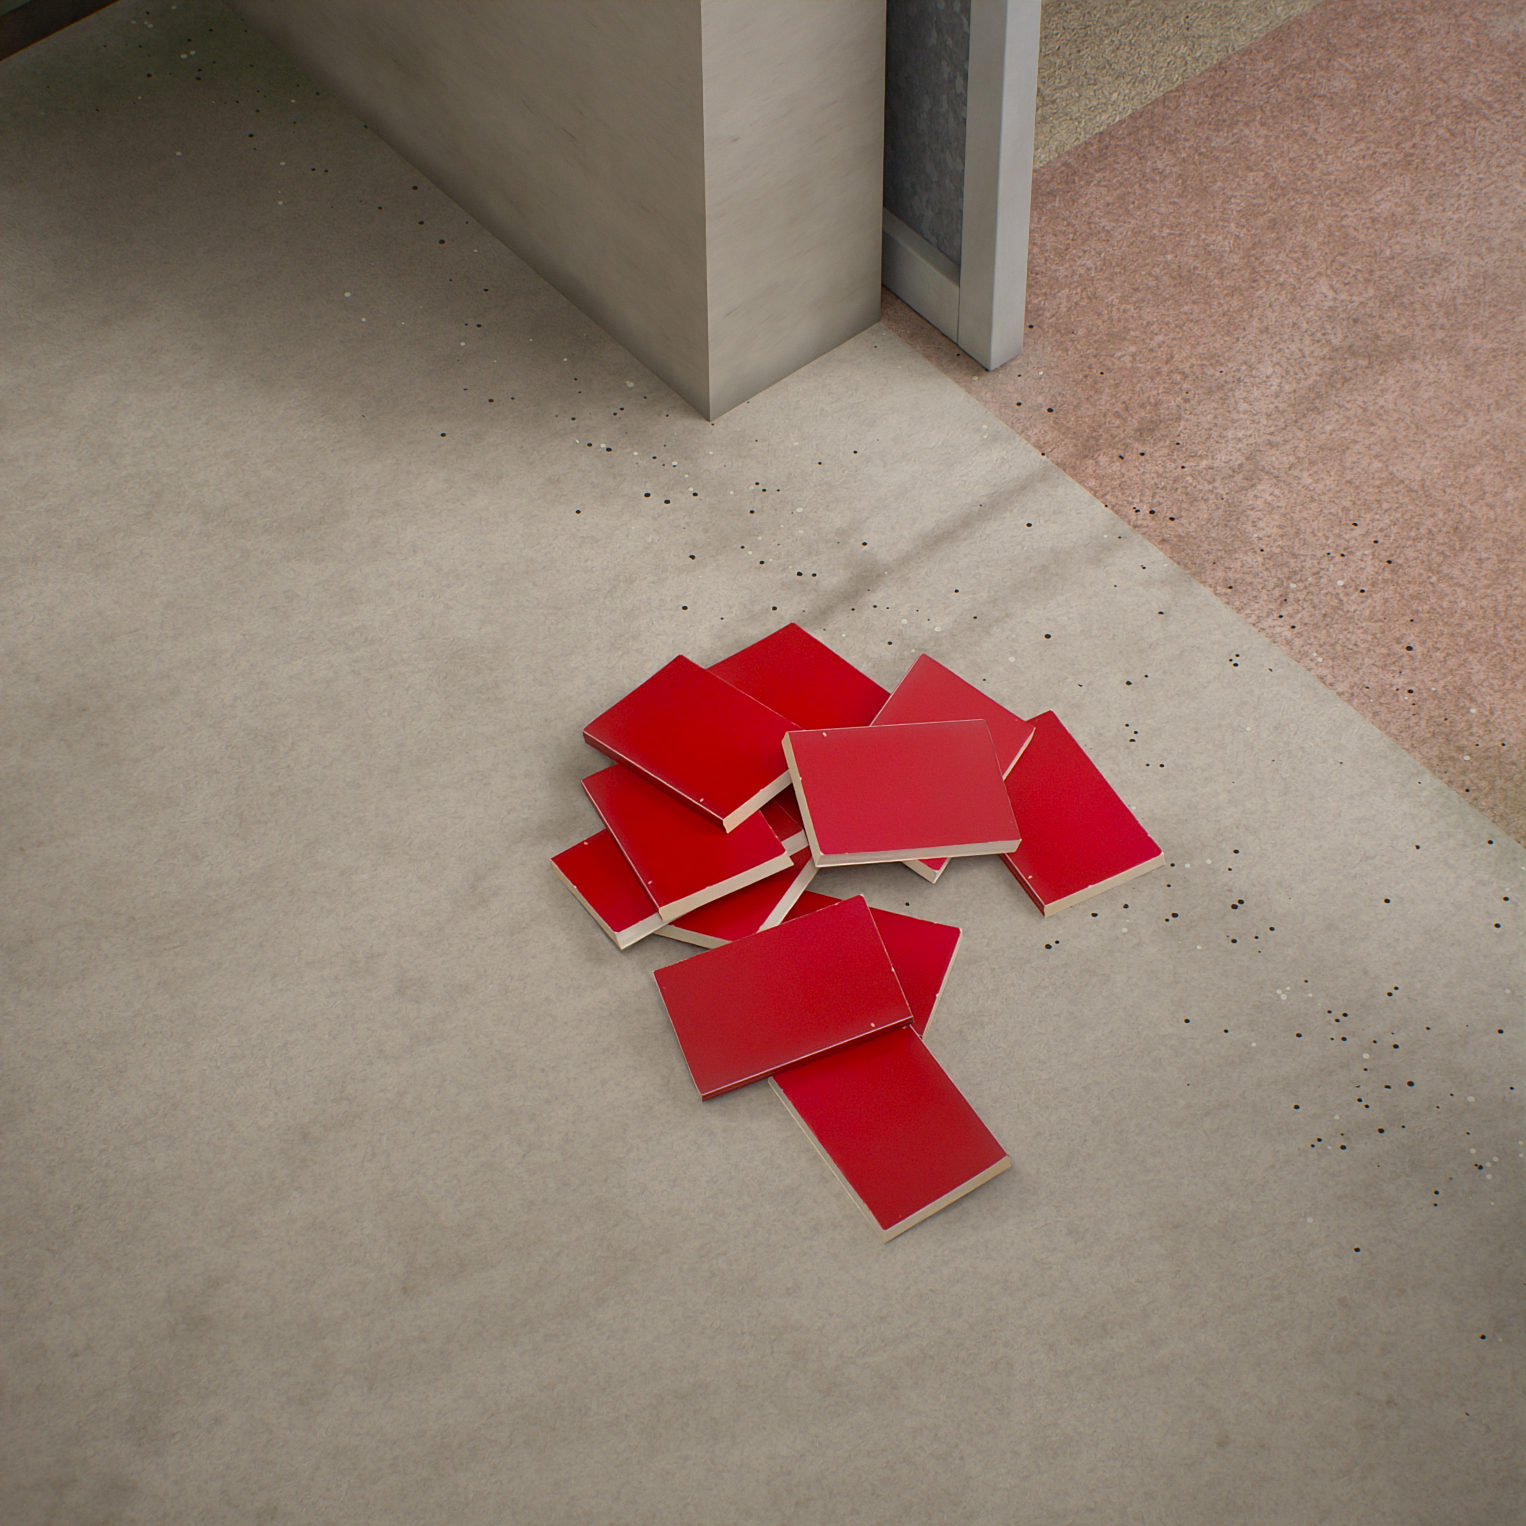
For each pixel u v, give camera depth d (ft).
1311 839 12.129
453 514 12.925
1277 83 14.091
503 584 12.749
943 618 12.653
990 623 12.640
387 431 13.142
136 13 14.345
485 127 13.339
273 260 13.609
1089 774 12.216
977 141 12.613
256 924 11.967
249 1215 11.366
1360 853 12.096
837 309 13.236
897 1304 11.181
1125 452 13.065
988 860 12.090
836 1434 10.941
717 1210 11.365
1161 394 13.216
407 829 12.173
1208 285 13.510
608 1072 11.645
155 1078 11.644
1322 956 11.873
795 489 12.980
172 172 13.864
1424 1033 11.708
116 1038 11.727
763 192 12.640
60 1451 10.927
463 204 13.728
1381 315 13.422
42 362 13.335
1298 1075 11.624
